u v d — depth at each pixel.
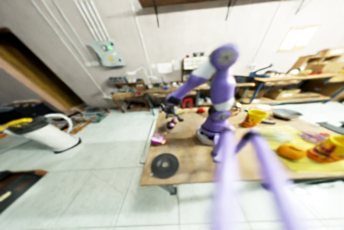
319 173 0.296
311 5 1.406
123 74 2.064
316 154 0.324
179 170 0.337
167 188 0.530
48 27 1.489
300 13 1.463
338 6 1.422
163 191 0.839
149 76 2.114
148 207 0.751
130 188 0.880
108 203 0.792
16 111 2.012
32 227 0.698
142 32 1.568
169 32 1.578
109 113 2.469
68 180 0.988
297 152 0.313
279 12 1.448
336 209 0.667
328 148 0.294
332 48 1.687
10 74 1.990
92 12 1.380
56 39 1.599
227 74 0.233
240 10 1.420
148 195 0.821
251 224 0.635
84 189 0.901
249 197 0.760
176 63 1.933
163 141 0.428
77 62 1.864
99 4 1.335
